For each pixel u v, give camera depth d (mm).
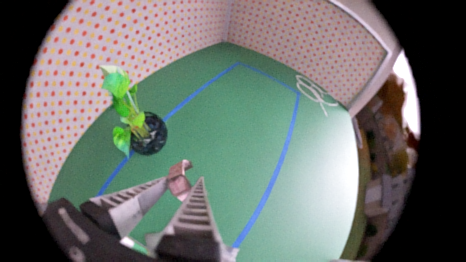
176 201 272
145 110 418
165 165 321
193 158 342
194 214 68
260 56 796
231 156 357
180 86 505
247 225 253
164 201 267
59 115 172
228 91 511
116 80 135
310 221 249
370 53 230
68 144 245
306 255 178
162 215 245
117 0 137
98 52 235
